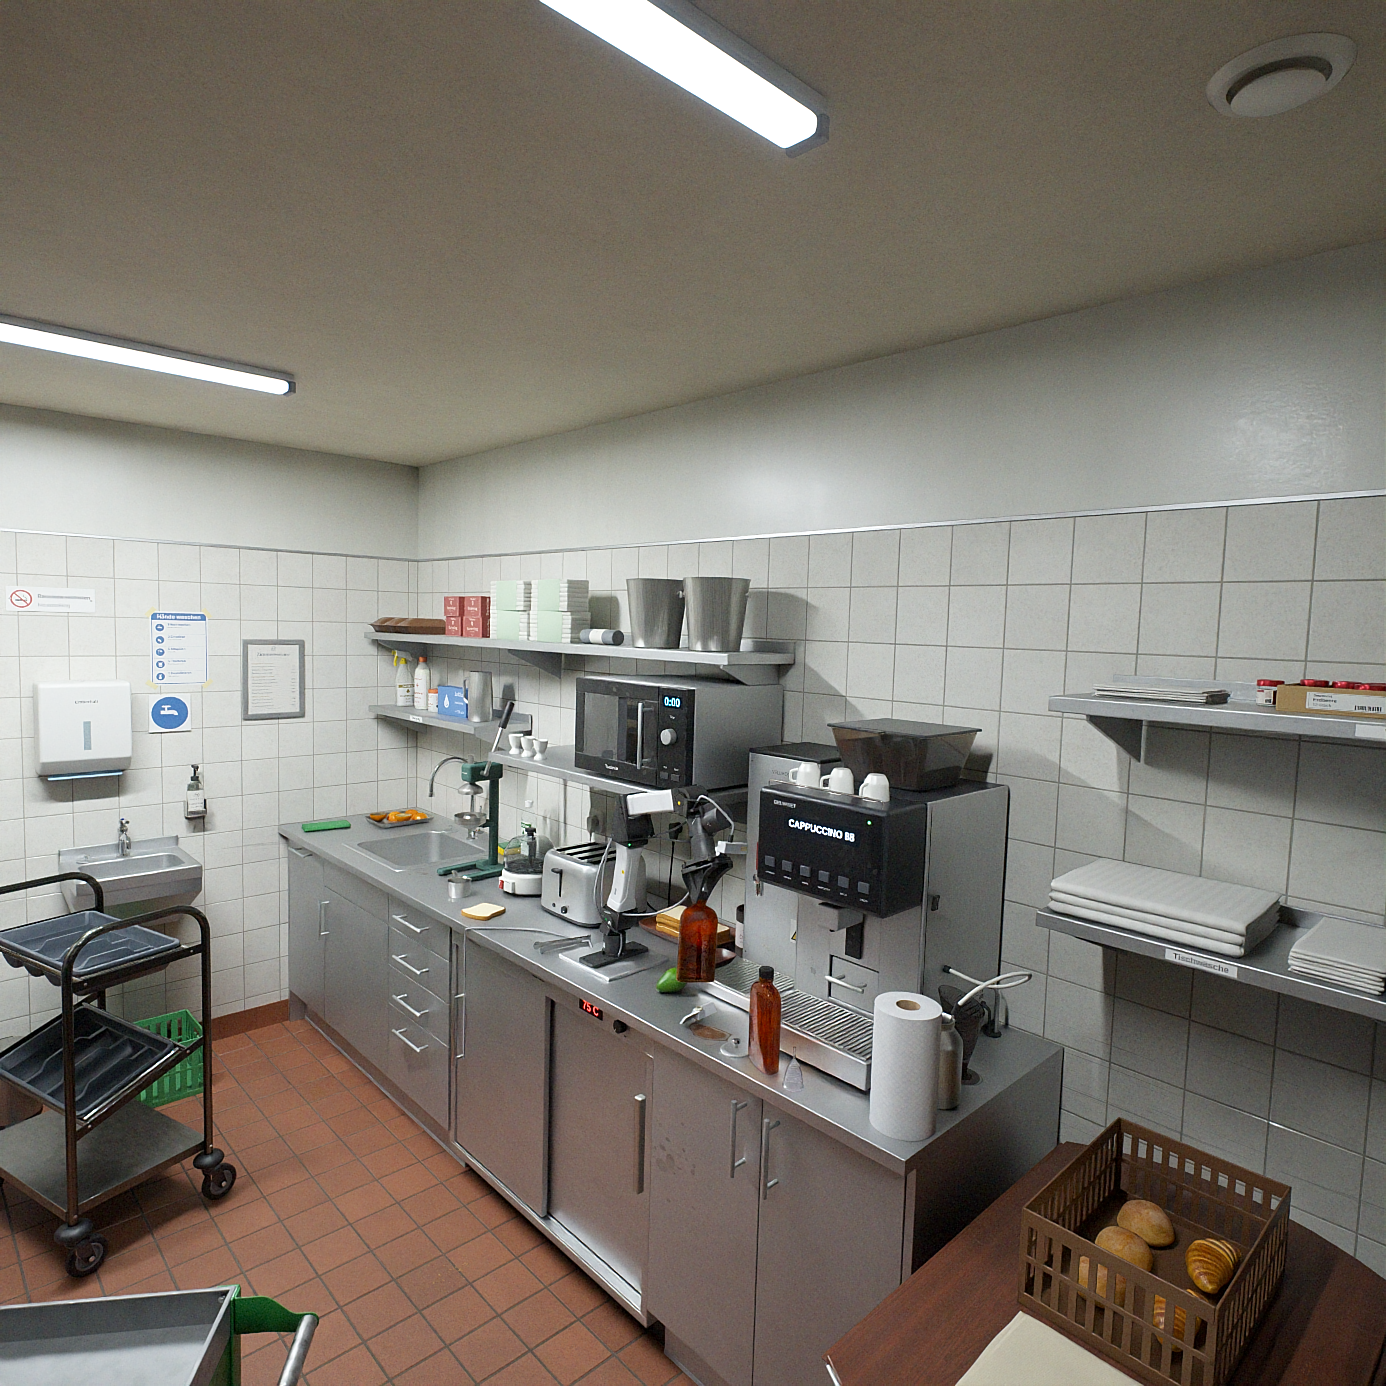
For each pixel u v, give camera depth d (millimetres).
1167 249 1612
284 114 1256
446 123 1267
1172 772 1818
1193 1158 1579
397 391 2789
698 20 1015
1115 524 1884
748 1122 1880
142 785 3492
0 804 3185
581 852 2852
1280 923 1667
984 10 1006
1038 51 1074
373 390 2785
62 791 3311
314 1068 3542
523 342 2259
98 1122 2419
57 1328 1333
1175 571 1801
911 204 1469
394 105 1226
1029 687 2034
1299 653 1651
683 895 2921
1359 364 1573
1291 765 1666
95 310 2109
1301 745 1653
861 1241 1673
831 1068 1813
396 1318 2294
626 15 959
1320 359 1614
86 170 1434
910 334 2114
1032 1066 1900
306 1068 3540
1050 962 2018
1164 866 1834
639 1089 2211
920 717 2246
